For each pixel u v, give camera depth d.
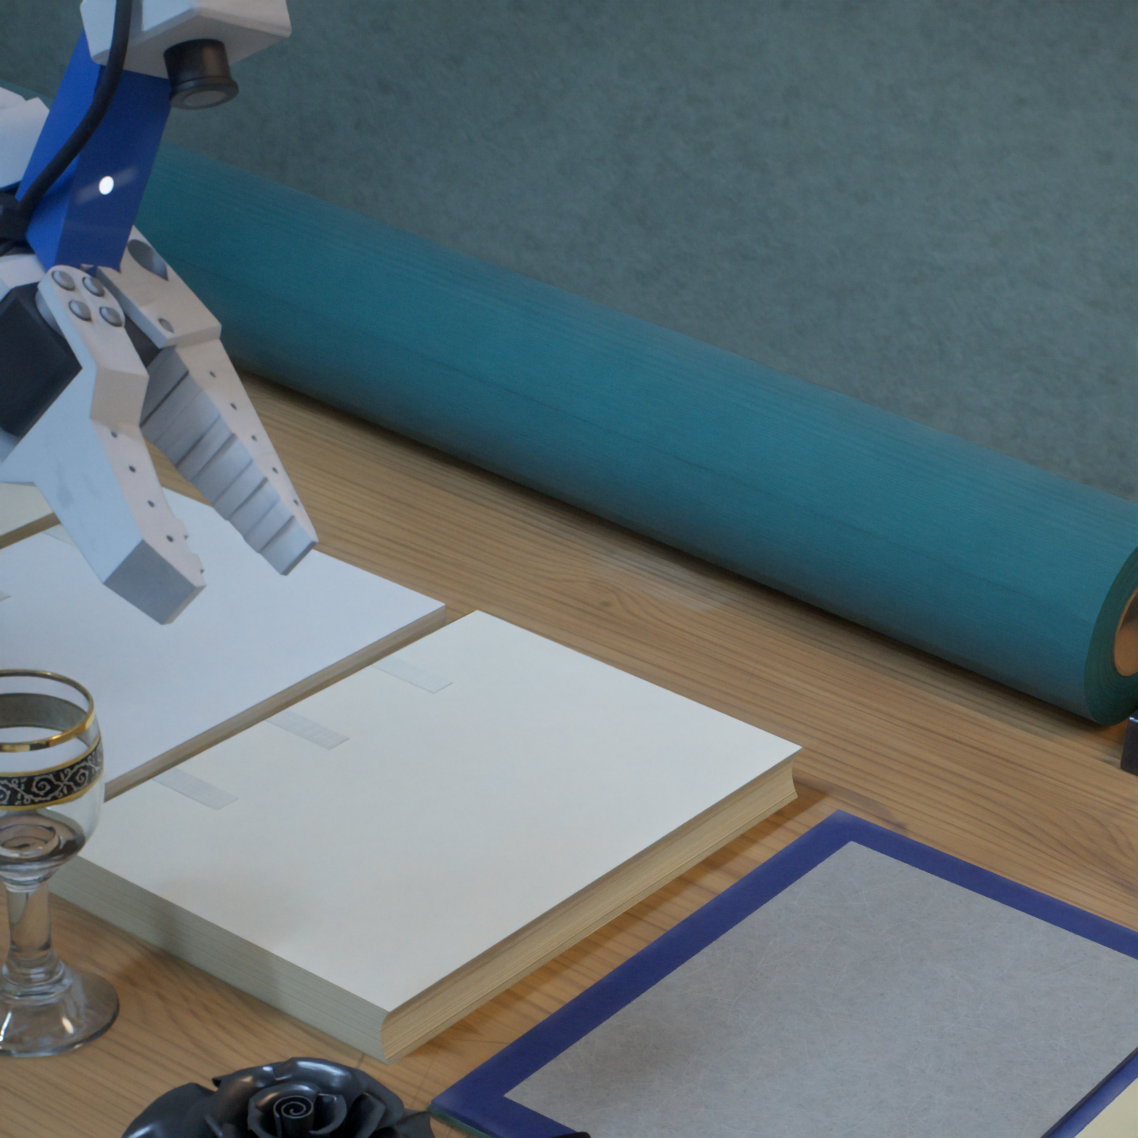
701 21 1.247
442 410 1.234
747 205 1.273
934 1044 0.951
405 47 1.338
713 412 1.172
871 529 1.134
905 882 1.026
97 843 0.975
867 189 1.237
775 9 1.225
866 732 1.119
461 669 1.090
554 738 1.056
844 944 0.992
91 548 0.752
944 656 1.149
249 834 0.988
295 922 0.949
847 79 1.220
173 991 0.947
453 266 1.247
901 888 1.023
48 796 0.868
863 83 1.217
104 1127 0.889
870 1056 0.942
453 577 1.190
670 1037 0.941
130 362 0.762
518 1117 0.901
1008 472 1.131
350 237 1.265
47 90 1.472
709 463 1.168
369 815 1.004
